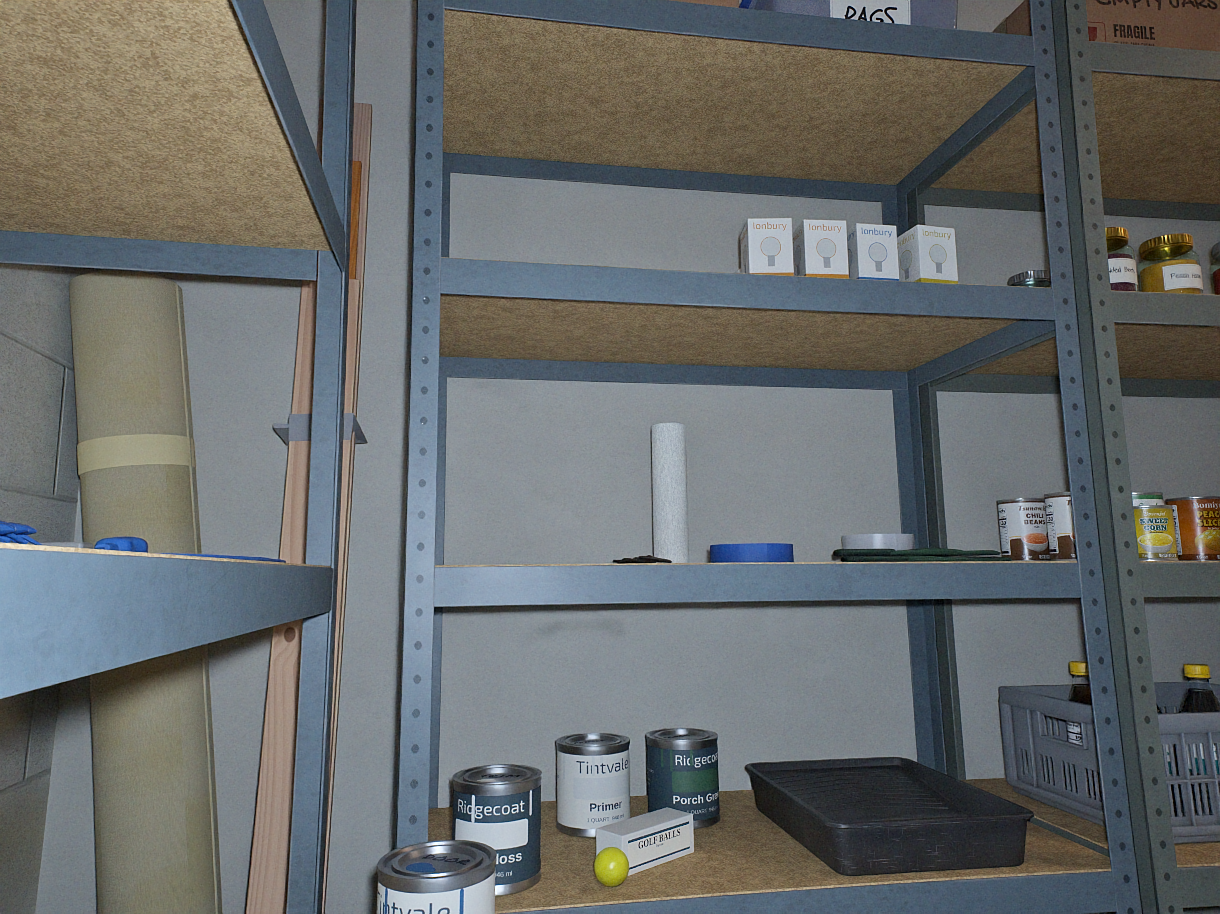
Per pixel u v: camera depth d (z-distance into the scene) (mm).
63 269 1299
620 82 1317
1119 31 1357
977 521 1620
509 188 1558
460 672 1415
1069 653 1611
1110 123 1468
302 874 891
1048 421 1679
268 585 611
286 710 1165
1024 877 1049
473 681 1416
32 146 756
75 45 615
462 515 1454
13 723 1183
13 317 1161
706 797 1243
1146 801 1091
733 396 1573
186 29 596
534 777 1035
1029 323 1277
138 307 1276
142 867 1160
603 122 1431
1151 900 1081
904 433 1602
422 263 1034
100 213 891
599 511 1497
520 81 1312
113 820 1169
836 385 1593
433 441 1004
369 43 1553
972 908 1032
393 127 1537
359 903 1338
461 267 1042
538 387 1511
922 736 1518
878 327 1325
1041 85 1230
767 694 1499
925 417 1599
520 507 1473
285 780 1140
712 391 1568
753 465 1560
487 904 783
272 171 799
